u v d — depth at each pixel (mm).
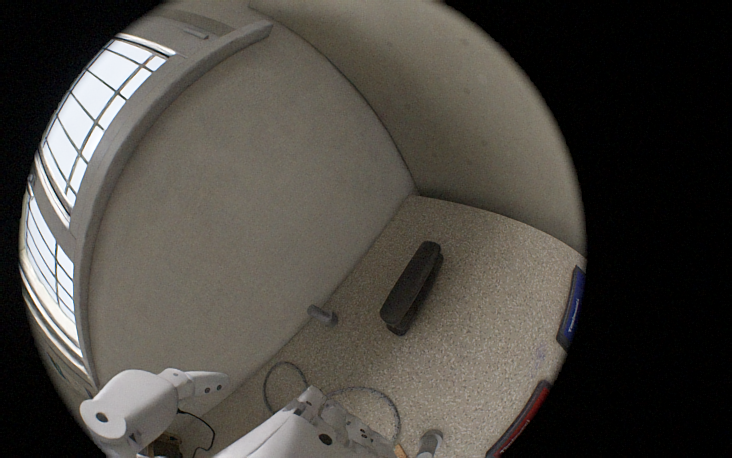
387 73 151
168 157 176
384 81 170
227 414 318
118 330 203
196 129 178
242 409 304
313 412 56
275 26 125
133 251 193
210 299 274
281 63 174
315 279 343
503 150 96
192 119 169
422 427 96
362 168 298
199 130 181
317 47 162
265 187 249
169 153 175
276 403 266
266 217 266
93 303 162
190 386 53
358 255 365
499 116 64
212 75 147
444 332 162
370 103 238
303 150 249
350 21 80
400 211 344
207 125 182
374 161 302
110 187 135
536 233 82
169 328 257
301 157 252
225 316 296
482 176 169
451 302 176
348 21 81
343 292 340
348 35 111
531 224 106
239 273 280
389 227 345
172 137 167
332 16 79
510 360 62
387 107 220
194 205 217
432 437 69
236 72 159
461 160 189
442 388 117
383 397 160
